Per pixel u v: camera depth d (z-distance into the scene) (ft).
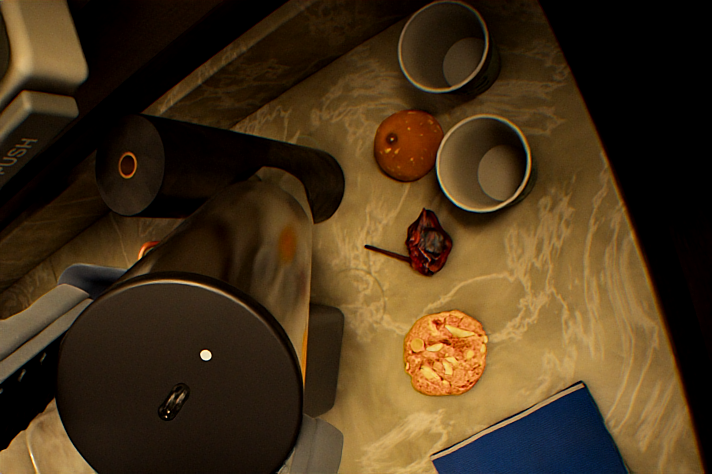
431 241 1.458
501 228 1.415
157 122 1.156
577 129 1.257
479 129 1.272
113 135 1.211
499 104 1.346
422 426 1.650
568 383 1.397
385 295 1.635
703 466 1.264
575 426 1.381
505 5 1.276
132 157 1.190
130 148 1.194
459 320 1.502
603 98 2.286
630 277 1.263
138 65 1.428
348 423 1.785
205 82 1.492
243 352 0.407
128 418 0.440
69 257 2.359
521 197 1.294
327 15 1.331
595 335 1.337
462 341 1.506
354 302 1.694
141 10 1.220
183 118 1.651
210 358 0.412
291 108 1.674
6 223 2.050
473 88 1.283
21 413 0.430
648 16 1.799
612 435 1.357
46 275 2.464
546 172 1.322
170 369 0.419
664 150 3.164
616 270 1.279
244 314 0.396
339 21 1.369
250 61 1.451
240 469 0.445
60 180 1.867
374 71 1.508
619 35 1.909
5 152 0.992
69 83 0.942
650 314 1.254
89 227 2.259
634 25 1.847
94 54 1.326
